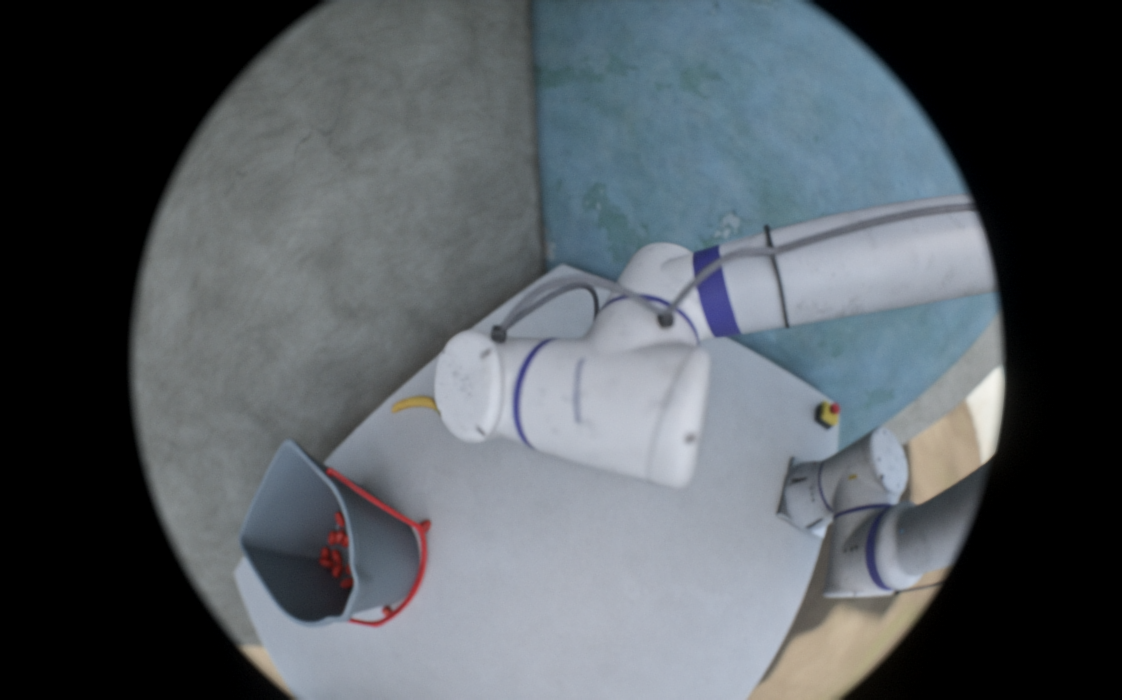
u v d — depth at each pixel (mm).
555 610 399
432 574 432
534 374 185
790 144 384
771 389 721
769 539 448
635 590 421
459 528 508
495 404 192
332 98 259
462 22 312
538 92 658
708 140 520
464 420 208
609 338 181
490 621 376
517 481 585
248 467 415
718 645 306
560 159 841
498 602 406
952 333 243
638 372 150
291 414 542
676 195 703
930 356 338
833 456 406
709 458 602
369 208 520
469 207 787
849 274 113
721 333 211
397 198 570
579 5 331
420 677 256
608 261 1063
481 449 634
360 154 412
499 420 195
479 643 339
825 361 681
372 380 787
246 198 232
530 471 601
